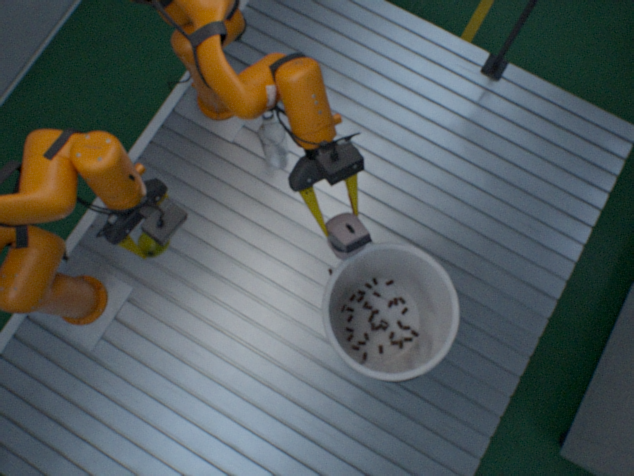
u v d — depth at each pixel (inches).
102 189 31.31
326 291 41.28
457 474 48.40
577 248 52.72
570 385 80.64
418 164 54.73
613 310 83.22
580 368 81.21
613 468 61.25
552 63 93.03
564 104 56.27
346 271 43.77
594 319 82.90
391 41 58.43
